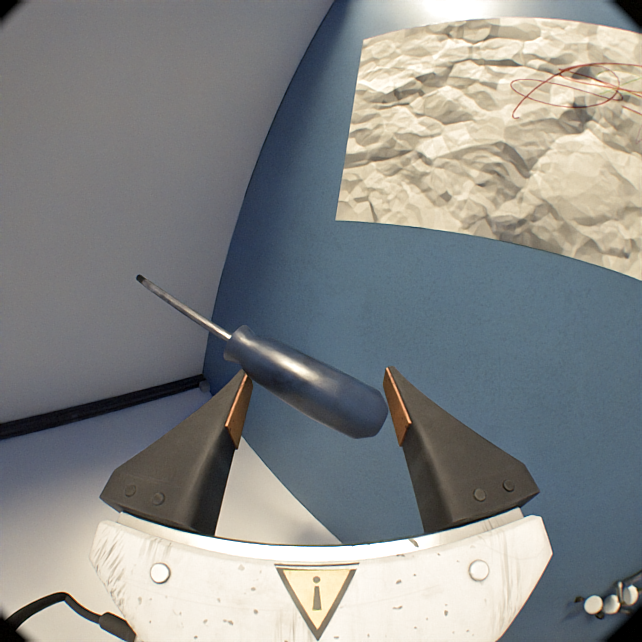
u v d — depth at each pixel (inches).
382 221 8.44
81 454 9.26
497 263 6.22
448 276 7.26
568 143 3.97
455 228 6.88
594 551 3.17
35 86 2.79
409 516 8.70
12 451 6.28
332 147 9.27
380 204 8.38
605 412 4.09
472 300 6.85
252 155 11.92
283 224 11.52
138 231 9.81
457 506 2.04
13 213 4.70
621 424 3.65
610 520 3.14
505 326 6.26
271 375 4.37
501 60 4.32
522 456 5.87
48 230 6.31
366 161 8.43
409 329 8.31
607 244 3.88
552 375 5.34
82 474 8.40
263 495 12.95
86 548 5.47
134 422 13.11
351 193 9.05
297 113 10.18
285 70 9.49
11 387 6.85
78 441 9.73
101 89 4.83
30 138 3.84
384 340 8.96
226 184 11.96
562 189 4.50
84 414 10.93
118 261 9.75
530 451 5.70
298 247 11.08
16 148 3.59
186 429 3.23
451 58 5.38
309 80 9.43
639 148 2.33
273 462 14.44
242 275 13.98
